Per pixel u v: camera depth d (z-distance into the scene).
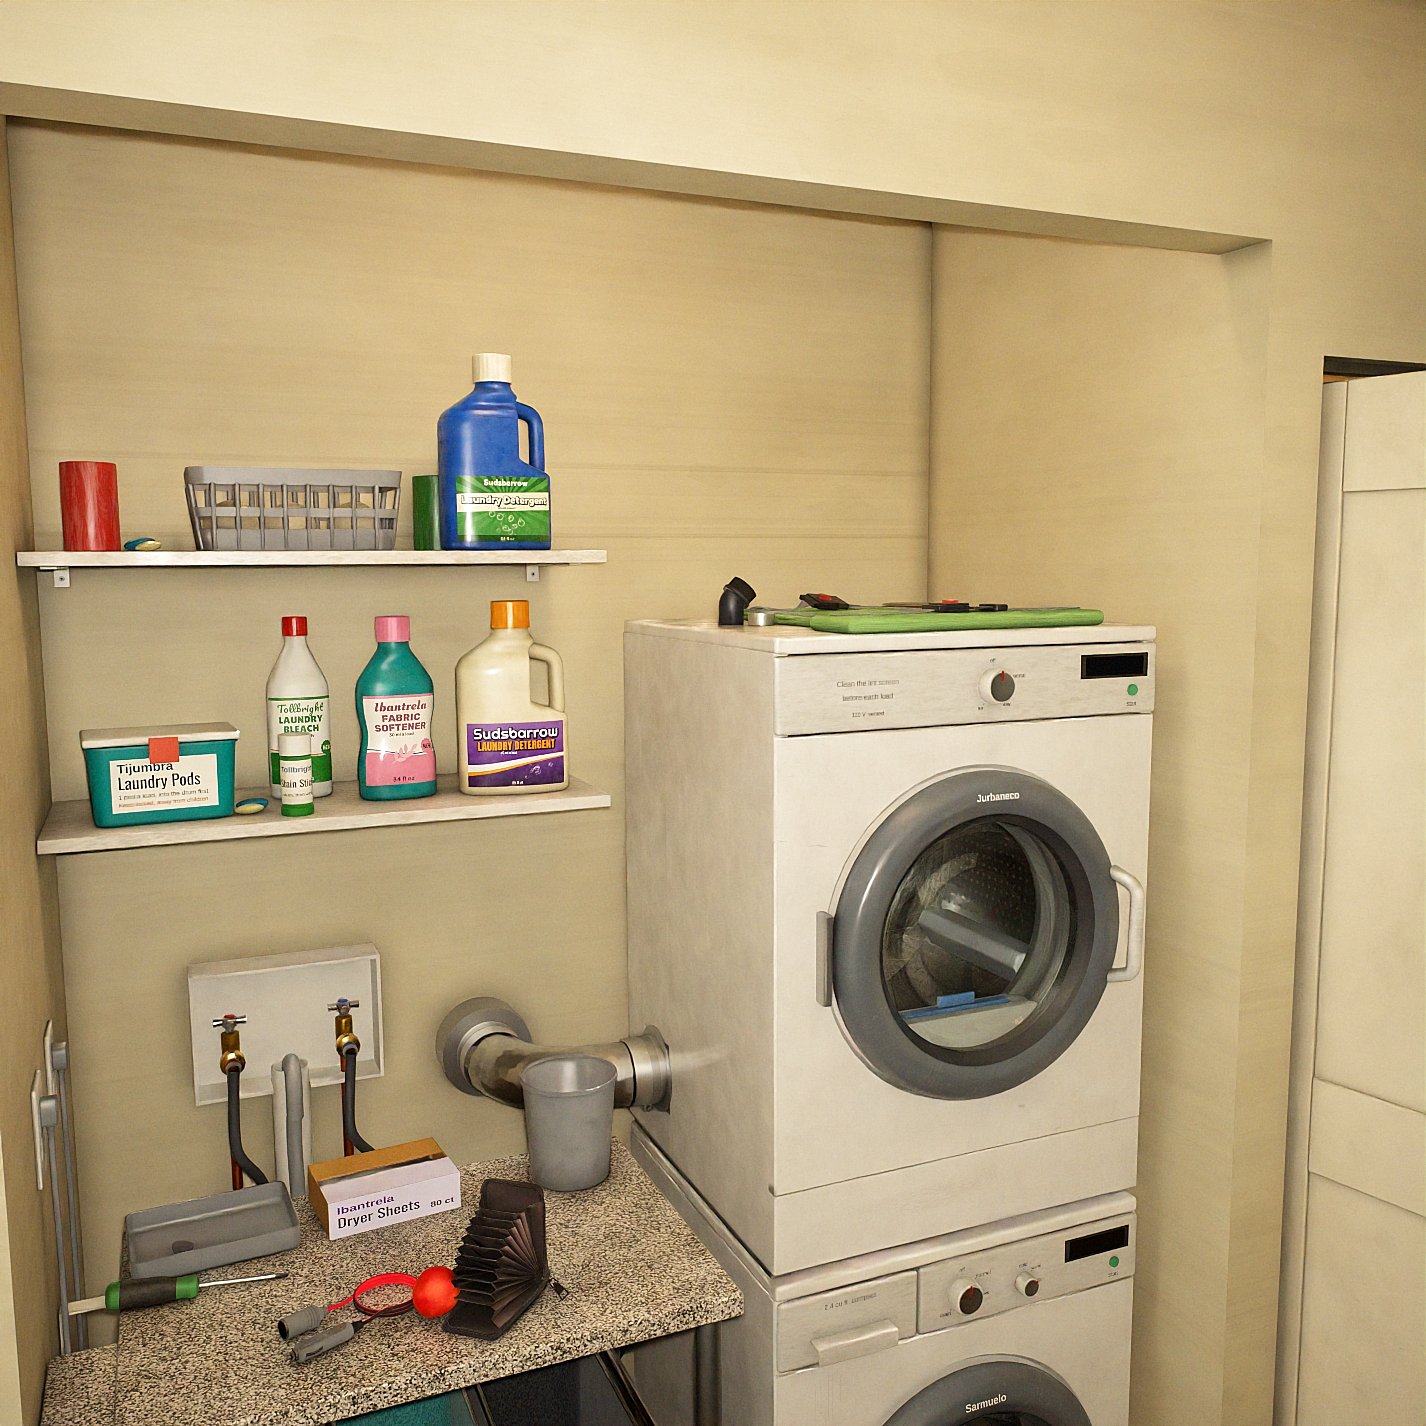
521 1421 1.821
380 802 1.855
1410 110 1.725
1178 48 1.564
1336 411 1.724
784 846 1.612
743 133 1.354
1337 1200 1.813
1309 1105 1.830
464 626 2.095
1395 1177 1.735
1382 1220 1.761
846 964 1.623
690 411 2.211
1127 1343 1.935
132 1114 1.971
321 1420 1.351
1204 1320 1.867
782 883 1.616
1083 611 1.792
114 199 1.832
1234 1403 1.853
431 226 2.008
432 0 1.217
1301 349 1.693
